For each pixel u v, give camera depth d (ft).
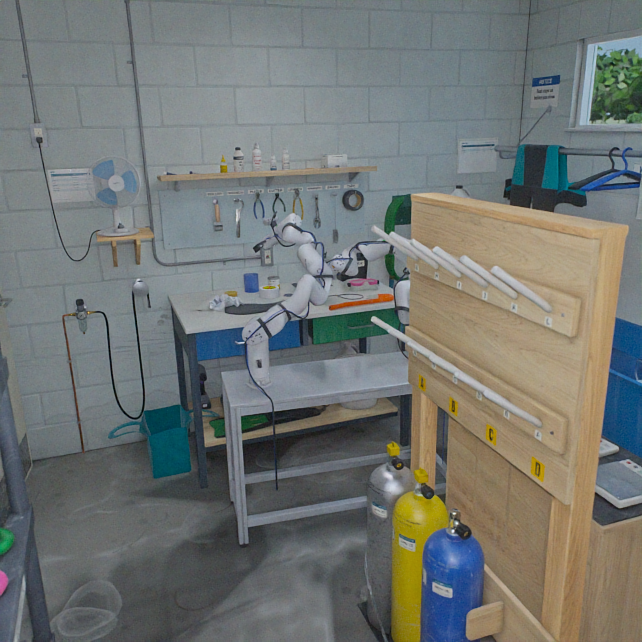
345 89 12.091
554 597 5.487
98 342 11.800
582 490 5.118
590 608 5.752
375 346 13.882
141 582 8.730
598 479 5.984
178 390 12.600
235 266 12.297
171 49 10.868
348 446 12.221
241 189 11.871
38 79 10.320
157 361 12.285
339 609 8.156
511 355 5.524
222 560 9.117
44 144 10.482
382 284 12.419
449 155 13.230
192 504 10.475
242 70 11.354
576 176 12.253
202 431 10.618
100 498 10.720
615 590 5.793
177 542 9.535
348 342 13.100
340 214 12.693
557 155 11.016
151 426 12.102
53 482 11.246
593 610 5.763
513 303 5.285
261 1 11.153
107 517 10.194
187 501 10.562
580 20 11.725
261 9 11.187
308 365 10.032
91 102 10.668
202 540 9.565
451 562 5.968
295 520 9.984
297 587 8.554
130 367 12.135
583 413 4.886
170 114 11.141
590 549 5.648
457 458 7.674
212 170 11.646
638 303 11.205
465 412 6.374
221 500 10.564
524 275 5.221
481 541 7.389
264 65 11.461
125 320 11.857
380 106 12.421
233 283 12.377
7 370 4.896
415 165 13.028
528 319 5.242
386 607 7.619
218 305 10.865
